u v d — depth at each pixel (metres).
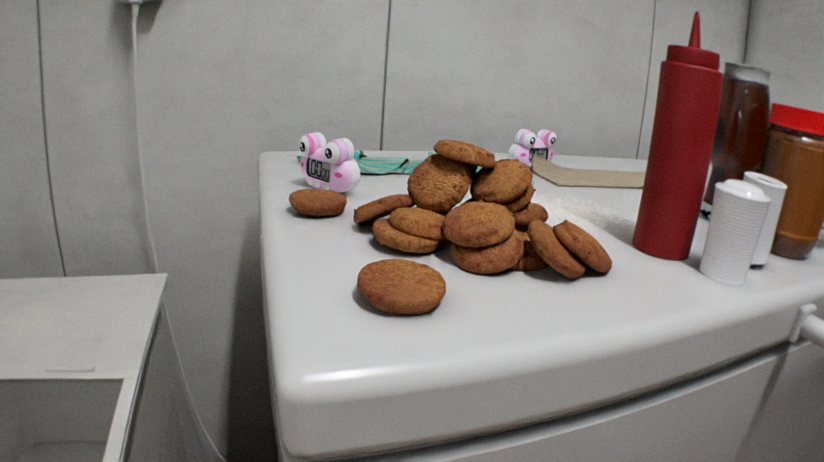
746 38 1.006
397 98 0.813
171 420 0.641
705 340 0.294
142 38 0.651
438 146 0.379
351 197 0.481
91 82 0.646
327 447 0.224
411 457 0.258
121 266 0.764
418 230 0.348
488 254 0.326
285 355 0.228
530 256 0.339
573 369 0.256
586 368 0.260
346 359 0.226
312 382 0.213
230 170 0.771
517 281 0.322
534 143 0.647
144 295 0.604
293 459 0.248
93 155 0.687
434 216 0.365
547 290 0.312
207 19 0.675
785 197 0.390
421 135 0.849
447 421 0.241
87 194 0.704
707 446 0.370
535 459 0.283
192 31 0.674
